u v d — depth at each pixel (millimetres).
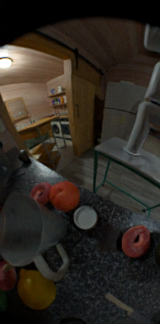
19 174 228
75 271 93
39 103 1469
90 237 151
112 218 186
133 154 407
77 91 657
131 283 72
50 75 719
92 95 938
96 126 1764
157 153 1365
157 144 1220
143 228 152
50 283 50
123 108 943
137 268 98
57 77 908
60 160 1637
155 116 204
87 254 124
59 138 2490
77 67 331
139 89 573
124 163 368
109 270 100
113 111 1061
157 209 1075
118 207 207
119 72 642
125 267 103
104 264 110
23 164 281
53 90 1224
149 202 1160
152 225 172
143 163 373
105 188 1277
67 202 139
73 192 154
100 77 700
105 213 193
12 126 329
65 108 1853
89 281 79
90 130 1615
